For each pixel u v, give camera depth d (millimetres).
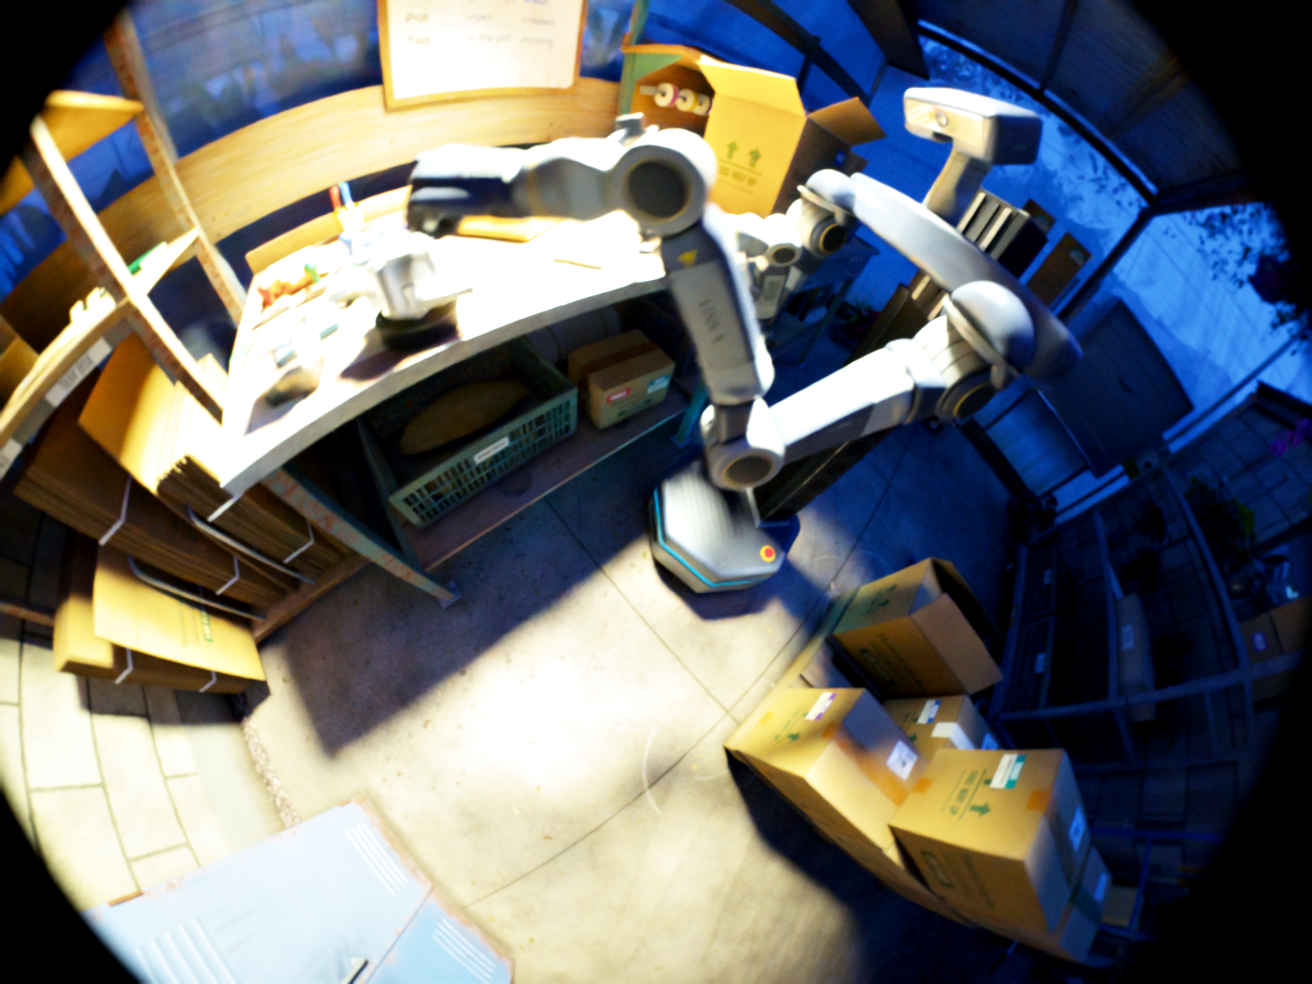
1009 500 1828
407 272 287
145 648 226
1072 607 947
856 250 1040
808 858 677
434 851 576
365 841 448
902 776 489
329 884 251
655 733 910
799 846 707
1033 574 1179
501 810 706
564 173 161
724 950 467
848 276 1242
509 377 1222
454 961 270
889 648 822
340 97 306
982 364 233
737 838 731
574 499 1284
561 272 484
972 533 1561
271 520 592
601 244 514
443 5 239
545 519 1225
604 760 846
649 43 547
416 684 858
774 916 544
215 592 575
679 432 1454
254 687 658
